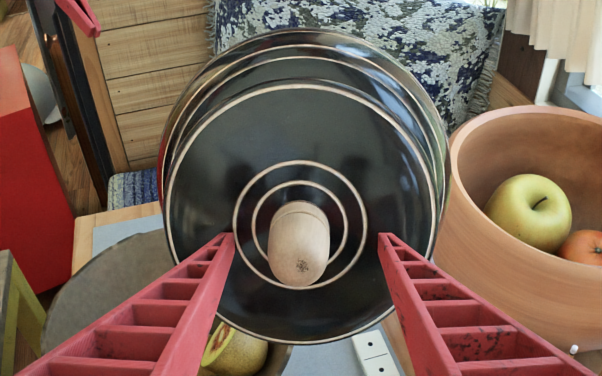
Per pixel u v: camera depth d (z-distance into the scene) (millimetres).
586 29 429
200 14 872
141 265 380
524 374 78
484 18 603
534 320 318
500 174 475
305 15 711
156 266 385
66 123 1648
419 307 101
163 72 916
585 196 458
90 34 180
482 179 471
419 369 96
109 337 90
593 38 411
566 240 412
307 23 709
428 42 631
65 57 915
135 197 924
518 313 322
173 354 82
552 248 406
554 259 299
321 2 692
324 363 391
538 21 475
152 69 906
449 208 355
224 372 310
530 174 429
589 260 386
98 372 78
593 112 514
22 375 72
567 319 306
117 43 857
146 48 879
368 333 402
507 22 524
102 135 1005
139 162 1016
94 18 178
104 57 865
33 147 1065
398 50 649
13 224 1132
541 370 77
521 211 403
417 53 641
